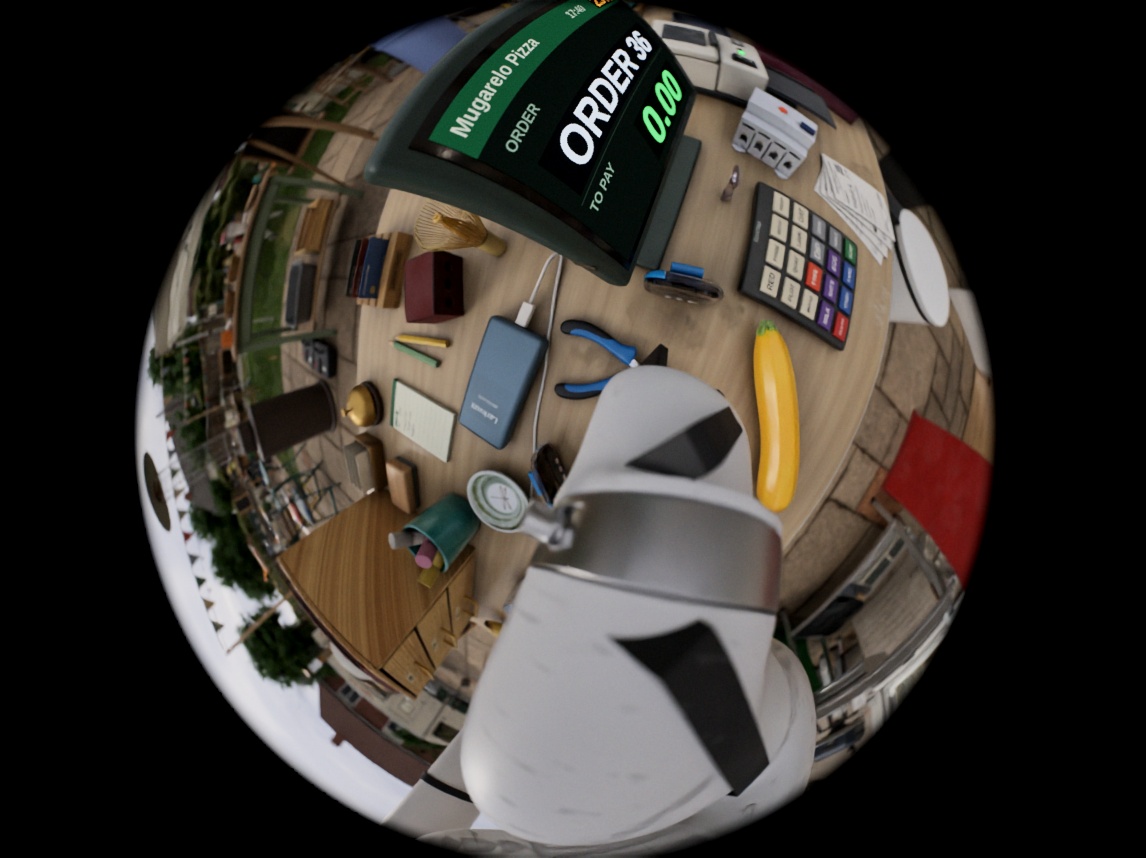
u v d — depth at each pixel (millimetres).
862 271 120
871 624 640
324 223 887
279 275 1562
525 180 77
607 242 131
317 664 2023
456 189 64
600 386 251
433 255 212
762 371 184
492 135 54
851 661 823
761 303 182
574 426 285
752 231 155
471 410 292
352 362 1421
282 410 1182
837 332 150
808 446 211
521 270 244
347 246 1144
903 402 527
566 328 242
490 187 71
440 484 382
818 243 126
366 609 235
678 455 51
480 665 2735
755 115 67
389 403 364
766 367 179
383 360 341
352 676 3958
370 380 364
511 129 56
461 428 332
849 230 108
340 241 1153
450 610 373
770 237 149
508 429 286
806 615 1044
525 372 255
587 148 80
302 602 203
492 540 389
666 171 124
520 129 58
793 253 143
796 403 176
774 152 97
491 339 256
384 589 275
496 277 254
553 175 83
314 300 1130
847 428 186
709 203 167
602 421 80
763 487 212
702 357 224
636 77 50
